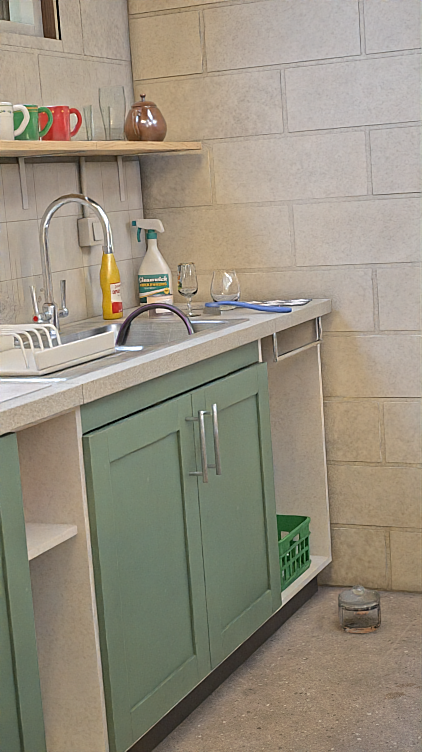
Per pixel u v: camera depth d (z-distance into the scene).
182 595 2.796
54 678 2.521
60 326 3.393
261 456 3.212
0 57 3.168
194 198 3.795
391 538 3.714
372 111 3.517
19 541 2.180
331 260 3.644
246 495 3.133
